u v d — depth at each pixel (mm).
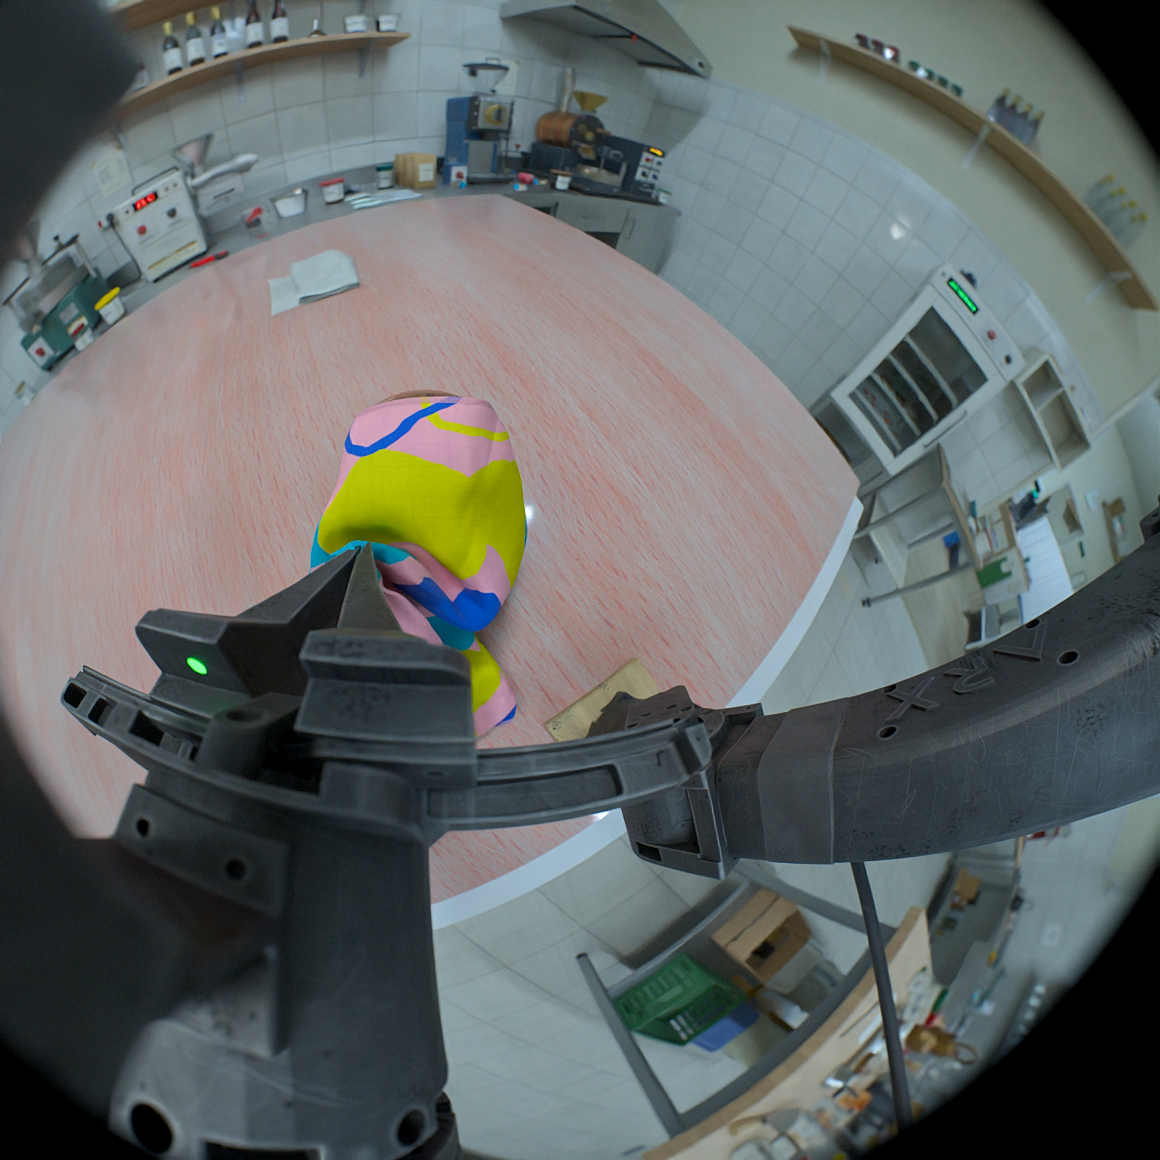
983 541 475
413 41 396
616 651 253
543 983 383
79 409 292
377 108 657
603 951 473
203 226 591
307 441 307
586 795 52
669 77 721
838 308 1045
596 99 734
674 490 329
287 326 392
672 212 1313
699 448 362
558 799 51
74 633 162
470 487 156
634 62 652
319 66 356
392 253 514
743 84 490
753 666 253
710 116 803
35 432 251
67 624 162
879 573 1322
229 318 402
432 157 796
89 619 177
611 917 566
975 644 978
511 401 355
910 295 625
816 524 340
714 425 385
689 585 284
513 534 206
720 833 70
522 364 385
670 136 1089
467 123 733
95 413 292
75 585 185
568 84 735
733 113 694
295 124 550
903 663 1053
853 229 693
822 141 467
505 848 173
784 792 58
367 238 554
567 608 265
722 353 477
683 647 258
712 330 511
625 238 1401
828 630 1129
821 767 51
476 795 51
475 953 467
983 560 1049
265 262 505
